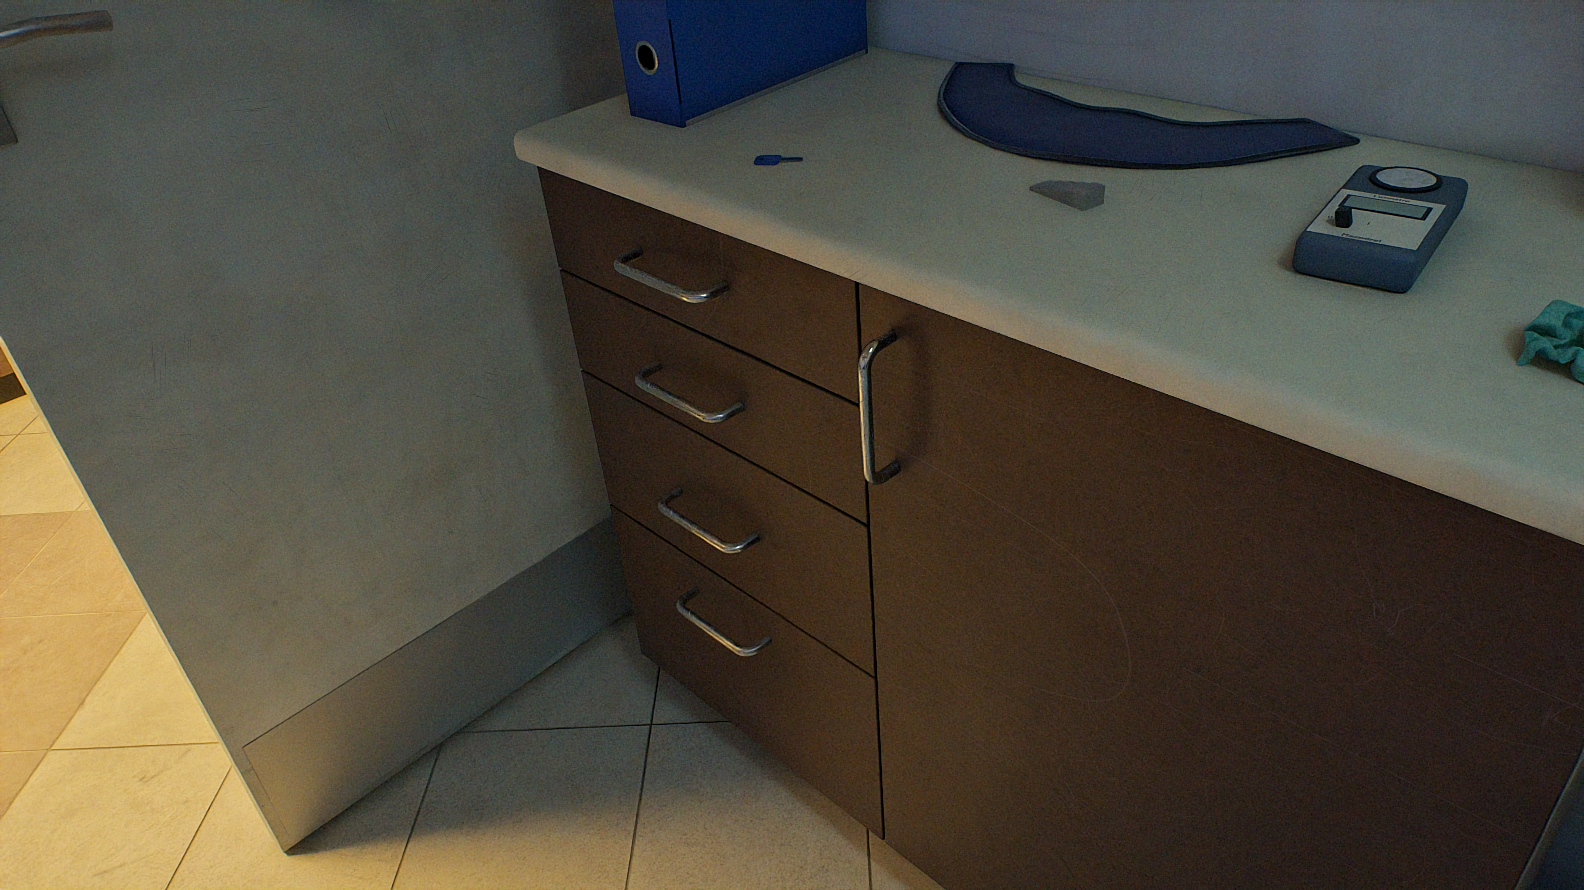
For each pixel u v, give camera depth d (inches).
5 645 72.19
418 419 53.40
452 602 58.88
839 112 43.11
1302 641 28.18
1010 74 44.69
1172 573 30.35
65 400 41.82
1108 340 27.48
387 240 49.02
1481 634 24.53
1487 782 26.11
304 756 55.36
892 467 36.89
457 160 50.14
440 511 56.24
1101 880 39.31
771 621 48.69
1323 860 31.06
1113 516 31.00
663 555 53.77
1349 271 28.10
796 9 45.43
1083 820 38.48
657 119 43.90
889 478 36.83
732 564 48.96
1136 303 28.48
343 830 57.80
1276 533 27.28
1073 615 34.08
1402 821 28.44
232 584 49.37
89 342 41.73
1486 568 23.76
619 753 60.52
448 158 49.78
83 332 41.46
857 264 32.87
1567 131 32.63
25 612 74.83
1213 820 33.63
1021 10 44.10
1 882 56.88
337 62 44.77
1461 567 24.17
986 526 35.19
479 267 52.92
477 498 57.67
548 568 63.05
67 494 86.42
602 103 46.67
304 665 53.56
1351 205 29.63
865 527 40.14
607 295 46.28
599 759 60.29
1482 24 32.97
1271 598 28.29
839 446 39.05
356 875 55.46
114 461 43.88
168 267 42.83
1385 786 28.33
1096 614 33.31
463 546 58.10
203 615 48.88
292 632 52.44
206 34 40.98
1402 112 35.64
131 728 65.11
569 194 44.83
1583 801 41.80
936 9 47.07
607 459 53.50
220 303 44.73
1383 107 35.99
